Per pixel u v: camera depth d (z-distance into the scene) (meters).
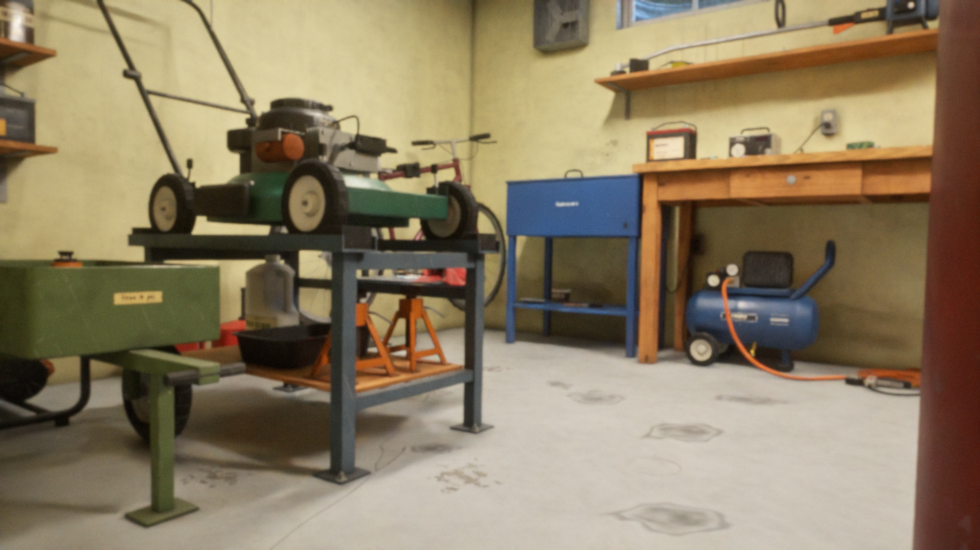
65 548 1.063
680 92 3.380
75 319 1.148
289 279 2.014
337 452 1.406
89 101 2.318
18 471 1.412
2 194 2.112
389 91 3.550
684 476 1.461
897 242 2.846
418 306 1.757
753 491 1.377
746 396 2.293
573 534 1.151
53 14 2.215
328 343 1.584
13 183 2.140
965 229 0.109
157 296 1.265
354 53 3.332
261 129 1.697
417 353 1.707
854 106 2.927
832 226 2.991
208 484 1.357
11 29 1.993
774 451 1.659
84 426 1.765
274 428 1.781
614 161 3.604
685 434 1.799
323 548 1.080
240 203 1.530
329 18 3.190
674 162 2.774
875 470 1.527
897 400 2.275
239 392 2.206
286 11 2.983
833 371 2.821
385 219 1.682
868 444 1.737
